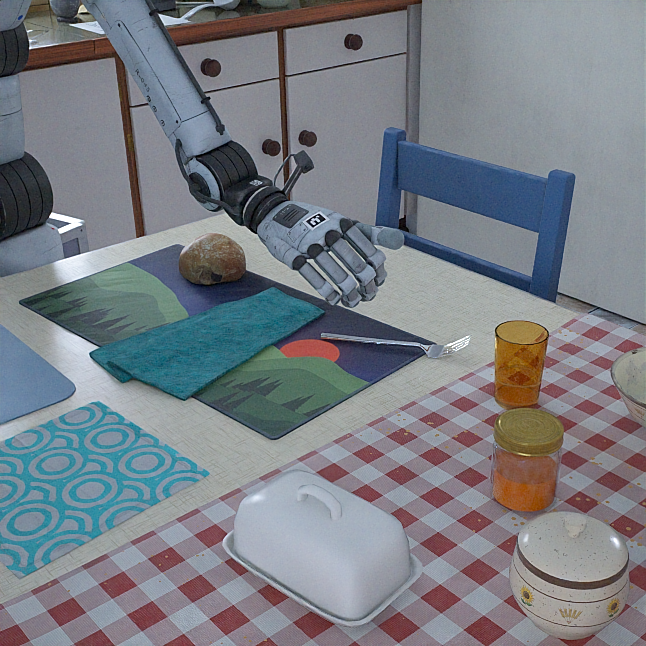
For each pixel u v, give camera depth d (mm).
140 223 2815
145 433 1048
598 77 2738
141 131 2694
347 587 760
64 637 774
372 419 1064
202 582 829
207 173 1203
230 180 1212
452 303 1331
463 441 1017
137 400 1114
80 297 1373
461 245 3382
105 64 2554
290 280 1416
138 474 979
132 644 766
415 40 3277
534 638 762
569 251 3015
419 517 903
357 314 1301
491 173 1459
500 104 3047
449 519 900
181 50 2691
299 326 1263
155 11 1201
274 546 803
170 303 1347
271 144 2966
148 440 1035
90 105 2565
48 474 981
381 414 1073
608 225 2870
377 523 795
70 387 1140
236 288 1389
